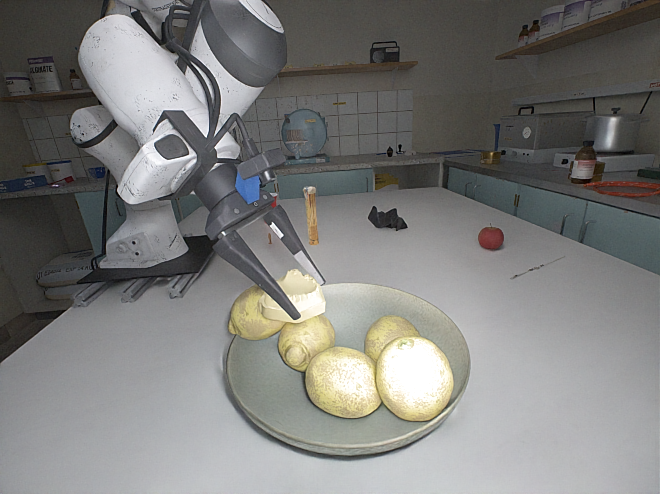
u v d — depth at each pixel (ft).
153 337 1.834
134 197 0.902
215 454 1.124
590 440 1.066
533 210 3.907
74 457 1.136
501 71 7.199
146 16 1.982
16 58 6.617
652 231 2.517
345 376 1.043
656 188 2.906
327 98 7.389
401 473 1.019
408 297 1.605
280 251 3.035
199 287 2.418
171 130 0.910
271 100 7.309
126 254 2.630
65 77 6.831
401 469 1.031
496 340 1.605
